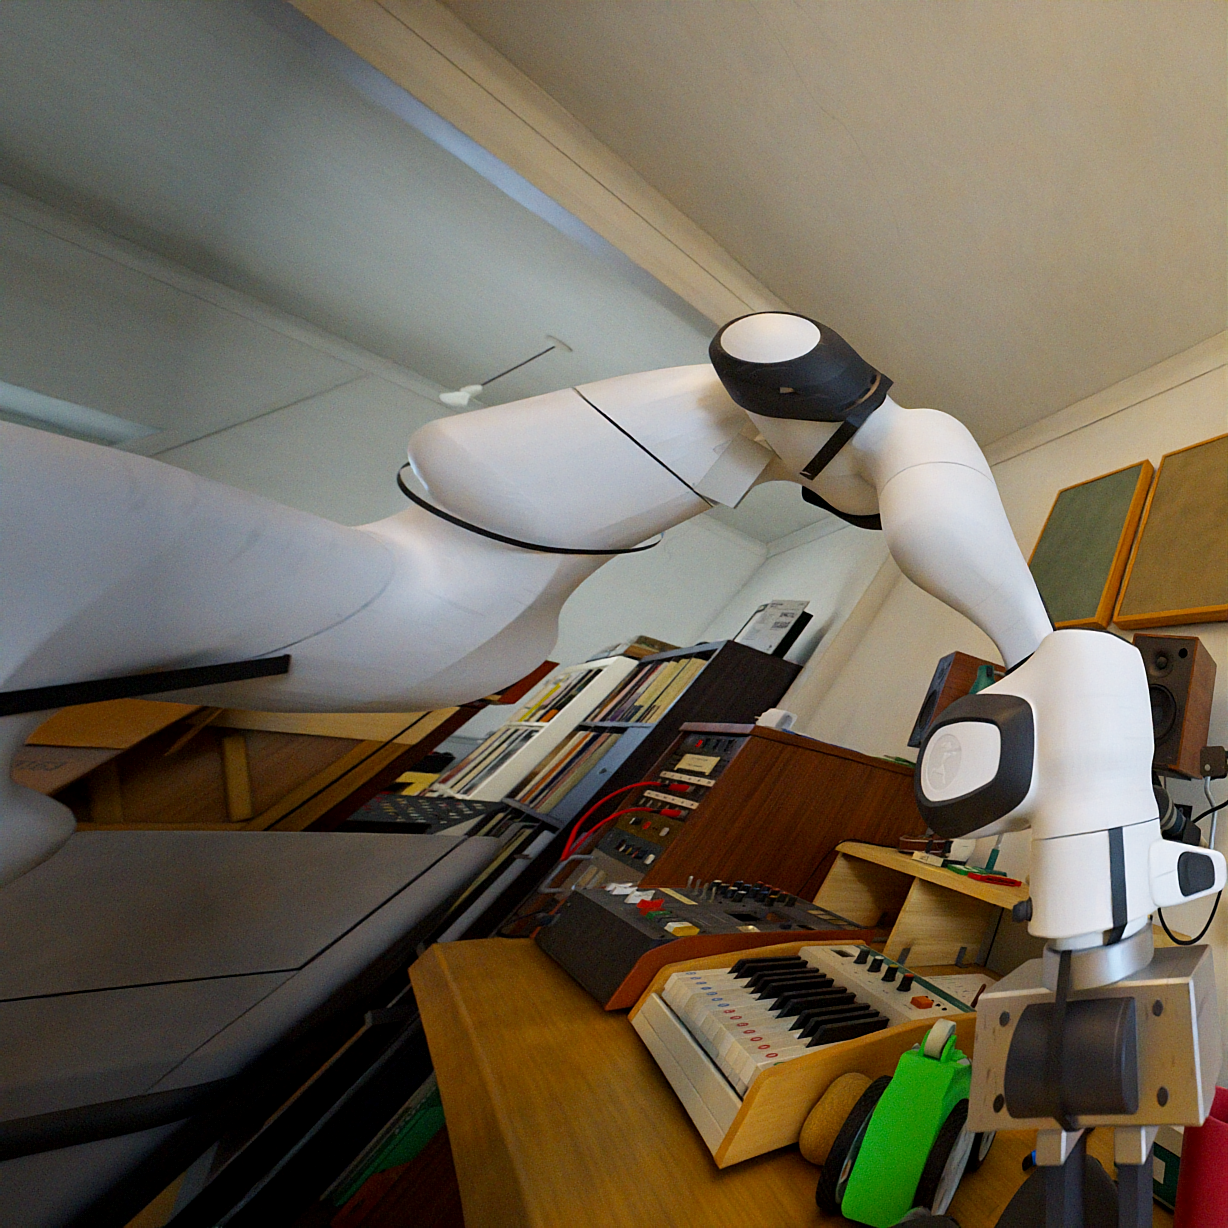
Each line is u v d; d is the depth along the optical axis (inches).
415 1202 33.05
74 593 11.77
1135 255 74.13
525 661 17.26
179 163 105.95
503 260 104.86
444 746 142.12
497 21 72.23
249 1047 30.32
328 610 13.83
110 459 12.25
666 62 69.81
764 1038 20.21
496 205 94.91
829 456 17.36
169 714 52.29
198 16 83.73
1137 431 86.42
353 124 90.02
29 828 12.31
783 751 46.38
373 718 66.45
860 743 78.64
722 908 34.06
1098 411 98.53
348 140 92.60
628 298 104.87
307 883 33.96
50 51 94.90
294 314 135.10
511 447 14.86
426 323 126.55
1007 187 70.57
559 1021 24.65
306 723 64.02
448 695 16.34
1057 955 10.23
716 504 18.59
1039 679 12.39
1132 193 67.67
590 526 15.96
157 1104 29.05
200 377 129.60
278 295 130.45
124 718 51.27
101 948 30.55
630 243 82.84
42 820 12.43
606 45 70.41
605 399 16.00
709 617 182.55
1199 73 57.00
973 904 43.80
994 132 65.77
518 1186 16.23
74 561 11.70
